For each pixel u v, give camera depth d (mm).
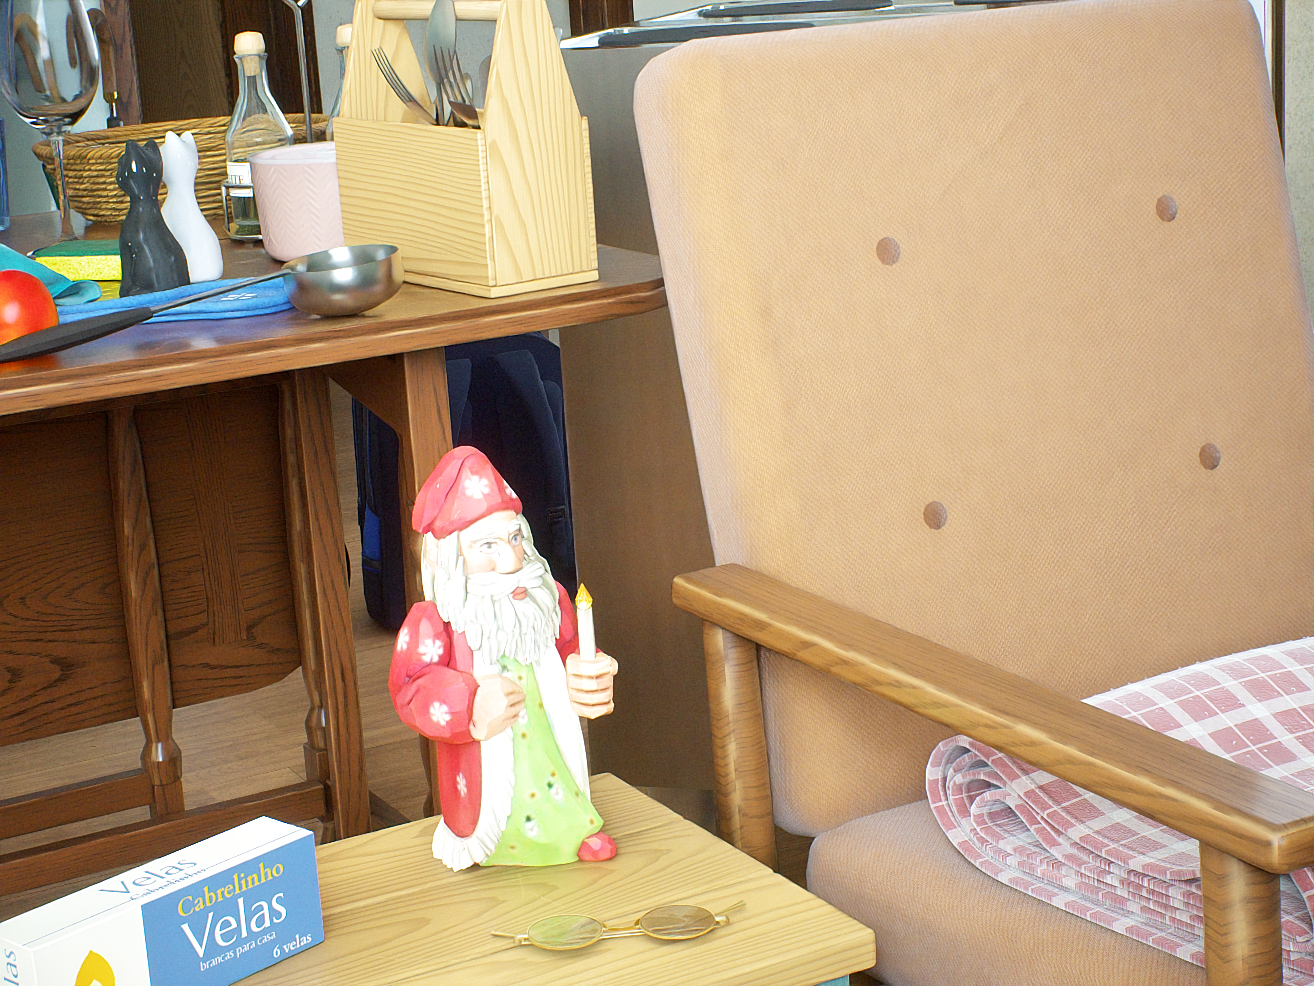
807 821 1594
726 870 1428
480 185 1639
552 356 3498
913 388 1625
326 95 6066
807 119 1599
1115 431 1700
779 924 1350
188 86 5984
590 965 1314
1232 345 1752
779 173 1587
